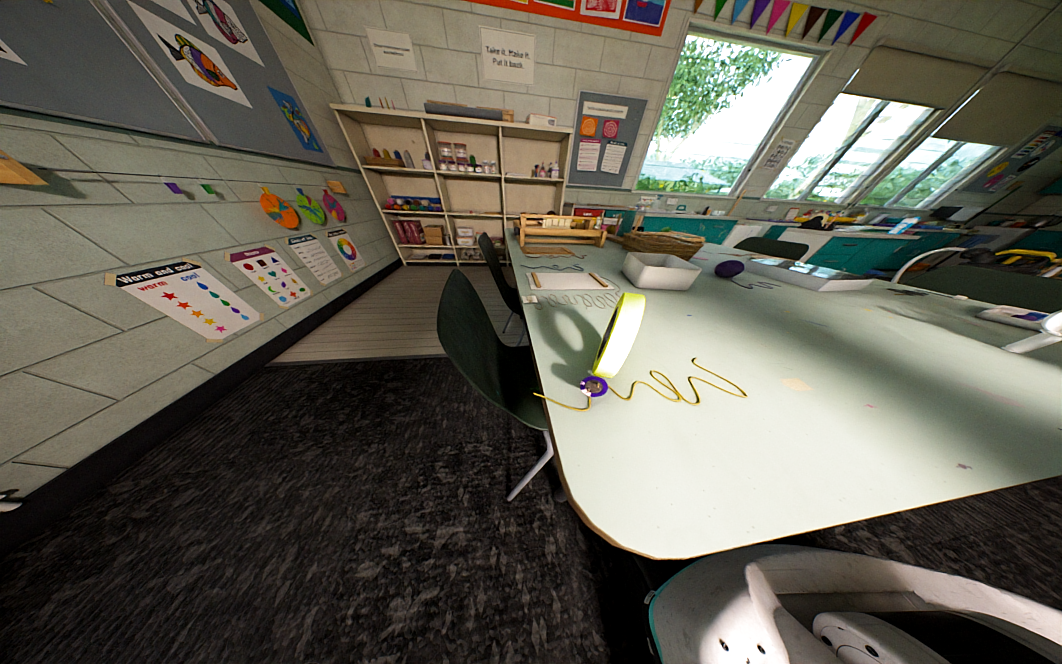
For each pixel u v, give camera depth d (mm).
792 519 145
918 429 212
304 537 535
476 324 390
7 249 516
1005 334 403
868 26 1797
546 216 982
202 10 902
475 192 2317
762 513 147
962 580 313
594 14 1581
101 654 393
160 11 784
